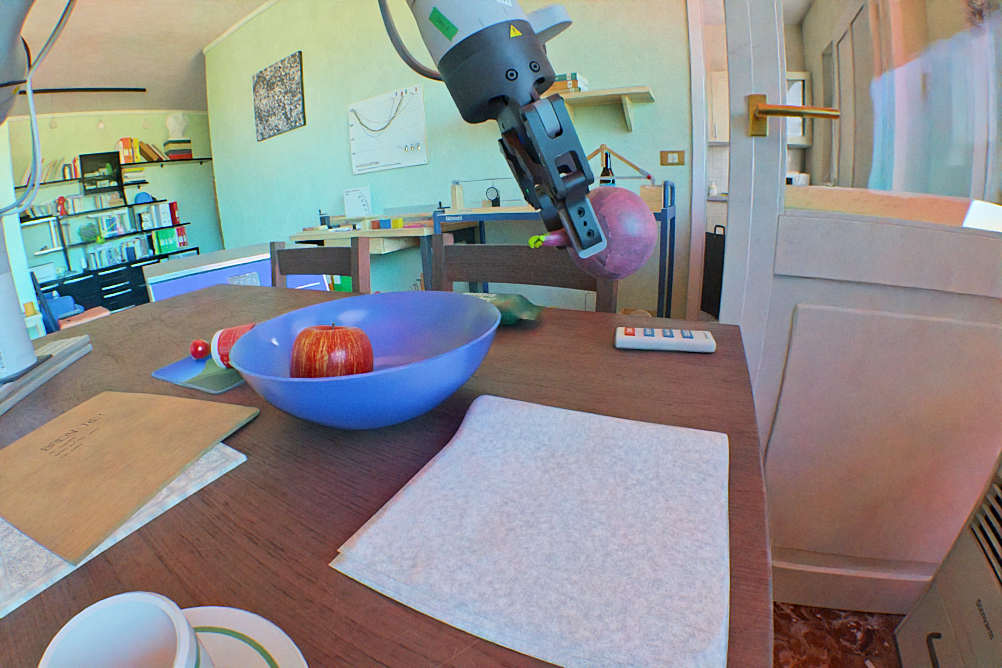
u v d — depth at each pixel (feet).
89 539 0.579
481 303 1.400
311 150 9.230
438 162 7.777
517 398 1.237
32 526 0.566
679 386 1.242
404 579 0.603
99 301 12.680
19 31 0.614
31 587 0.439
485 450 0.954
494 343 1.703
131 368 1.570
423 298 1.575
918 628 1.614
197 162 16.961
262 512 0.763
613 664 0.450
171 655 0.355
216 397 1.289
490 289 8.134
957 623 1.285
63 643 0.253
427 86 7.356
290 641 0.447
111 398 1.227
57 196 11.531
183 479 0.827
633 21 5.441
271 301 2.730
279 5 8.362
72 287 11.613
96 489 0.728
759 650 0.438
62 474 0.758
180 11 7.559
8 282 1.193
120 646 0.318
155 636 0.349
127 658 0.321
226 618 0.469
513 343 1.692
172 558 0.610
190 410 1.140
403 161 8.077
